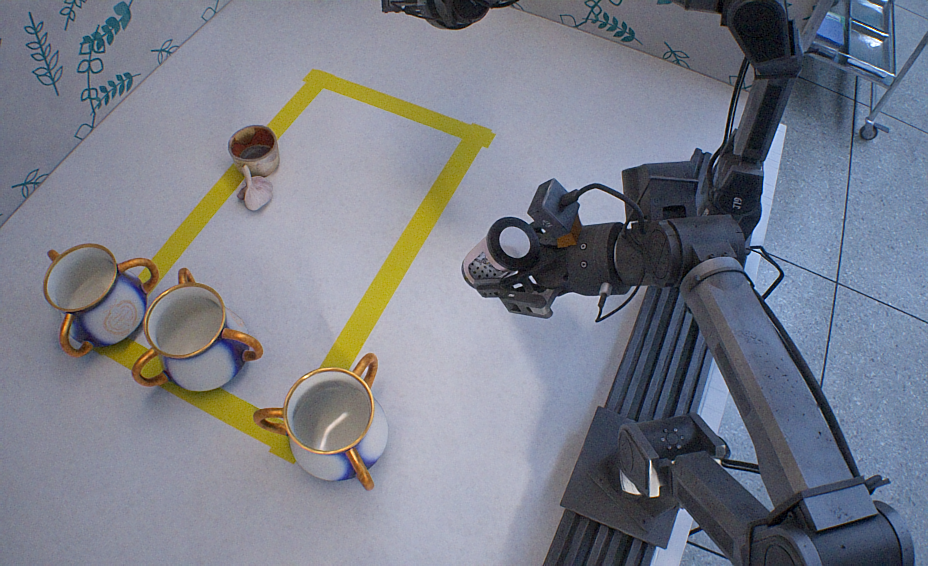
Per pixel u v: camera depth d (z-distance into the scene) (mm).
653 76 1199
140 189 981
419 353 867
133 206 963
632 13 1176
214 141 1042
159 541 710
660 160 1084
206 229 949
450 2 707
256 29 1201
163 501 736
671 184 580
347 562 719
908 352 1888
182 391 812
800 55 655
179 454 769
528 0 1251
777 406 419
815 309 1951
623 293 648
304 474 770
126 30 1020
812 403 421
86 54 960
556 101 1141
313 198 992
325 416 802
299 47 1178
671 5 1127
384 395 832
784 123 2396
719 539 489
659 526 728
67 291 819
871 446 1714
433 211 993
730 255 510
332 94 1115
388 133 1073
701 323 498
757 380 434
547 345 886
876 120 2465
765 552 387
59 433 766
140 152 1021
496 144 1076
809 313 1942
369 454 733
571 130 1105
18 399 784
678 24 1152
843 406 1778
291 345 860
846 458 410
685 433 634
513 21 1257
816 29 1015
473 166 1047
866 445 1716
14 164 907
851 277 2028
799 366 470
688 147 1106
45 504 716
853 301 1977
